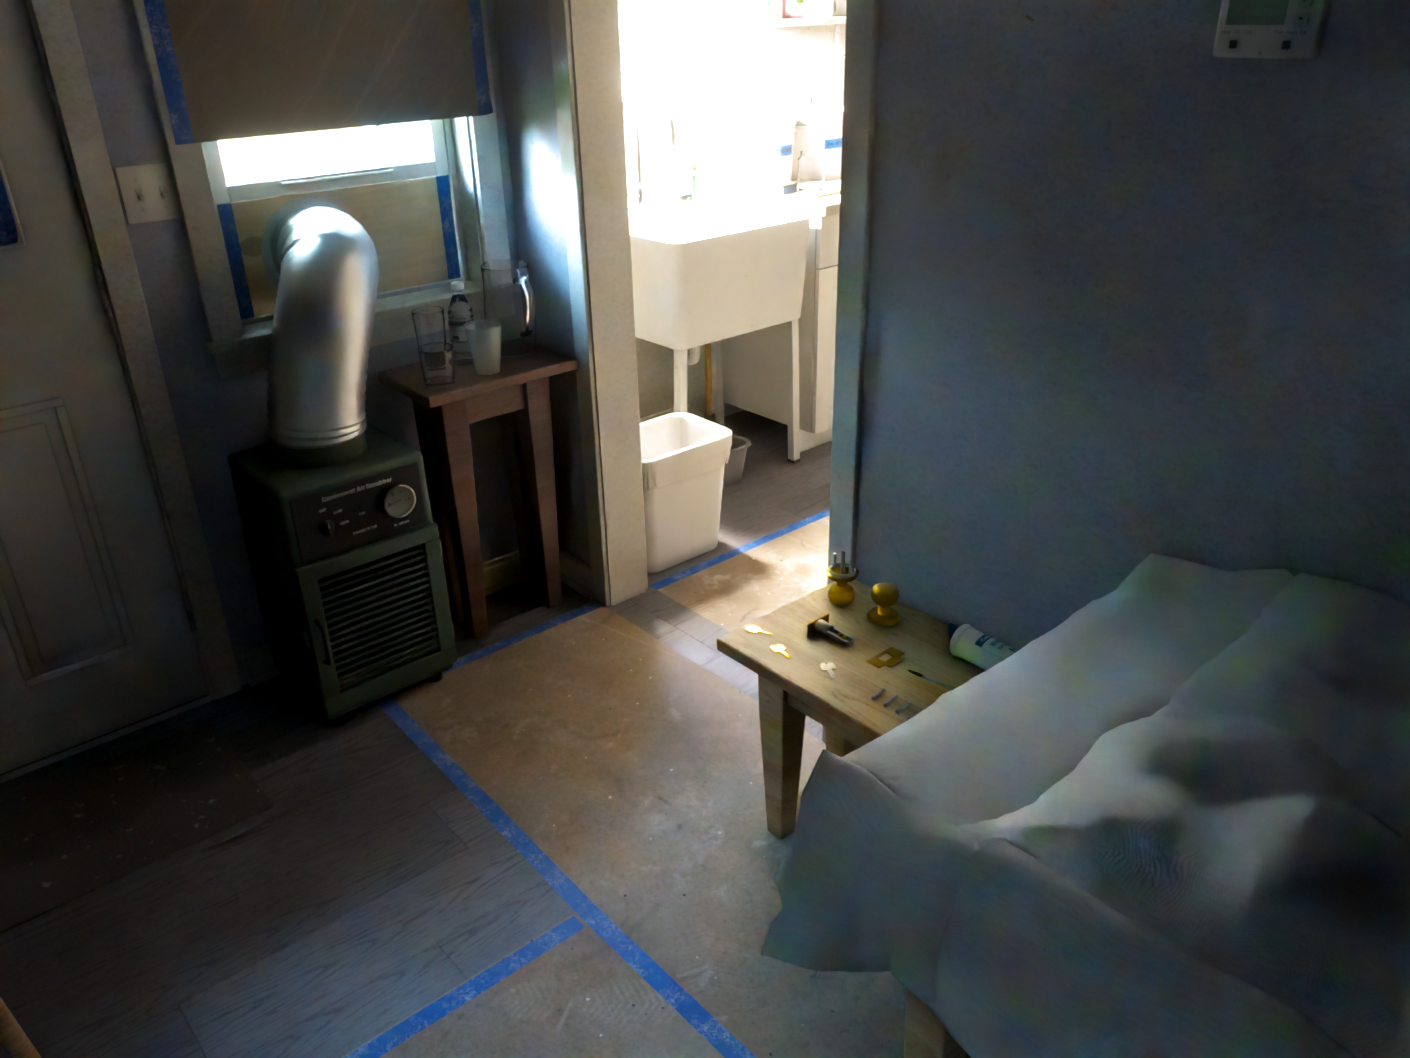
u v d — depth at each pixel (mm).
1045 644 1454
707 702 2631
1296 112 1363
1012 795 1151
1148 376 1622
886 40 1792
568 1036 1793
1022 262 1725
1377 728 1187
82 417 2301
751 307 3532
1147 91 1495
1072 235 1646
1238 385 1524
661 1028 1803
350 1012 1846
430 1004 1856
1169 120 1485
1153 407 1631
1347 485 1454
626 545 3019
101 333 2273
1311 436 1470
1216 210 1474
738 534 3446
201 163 2276
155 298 2318
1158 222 1539
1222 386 1541
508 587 3170
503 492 3079
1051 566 1863
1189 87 1452
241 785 2387
